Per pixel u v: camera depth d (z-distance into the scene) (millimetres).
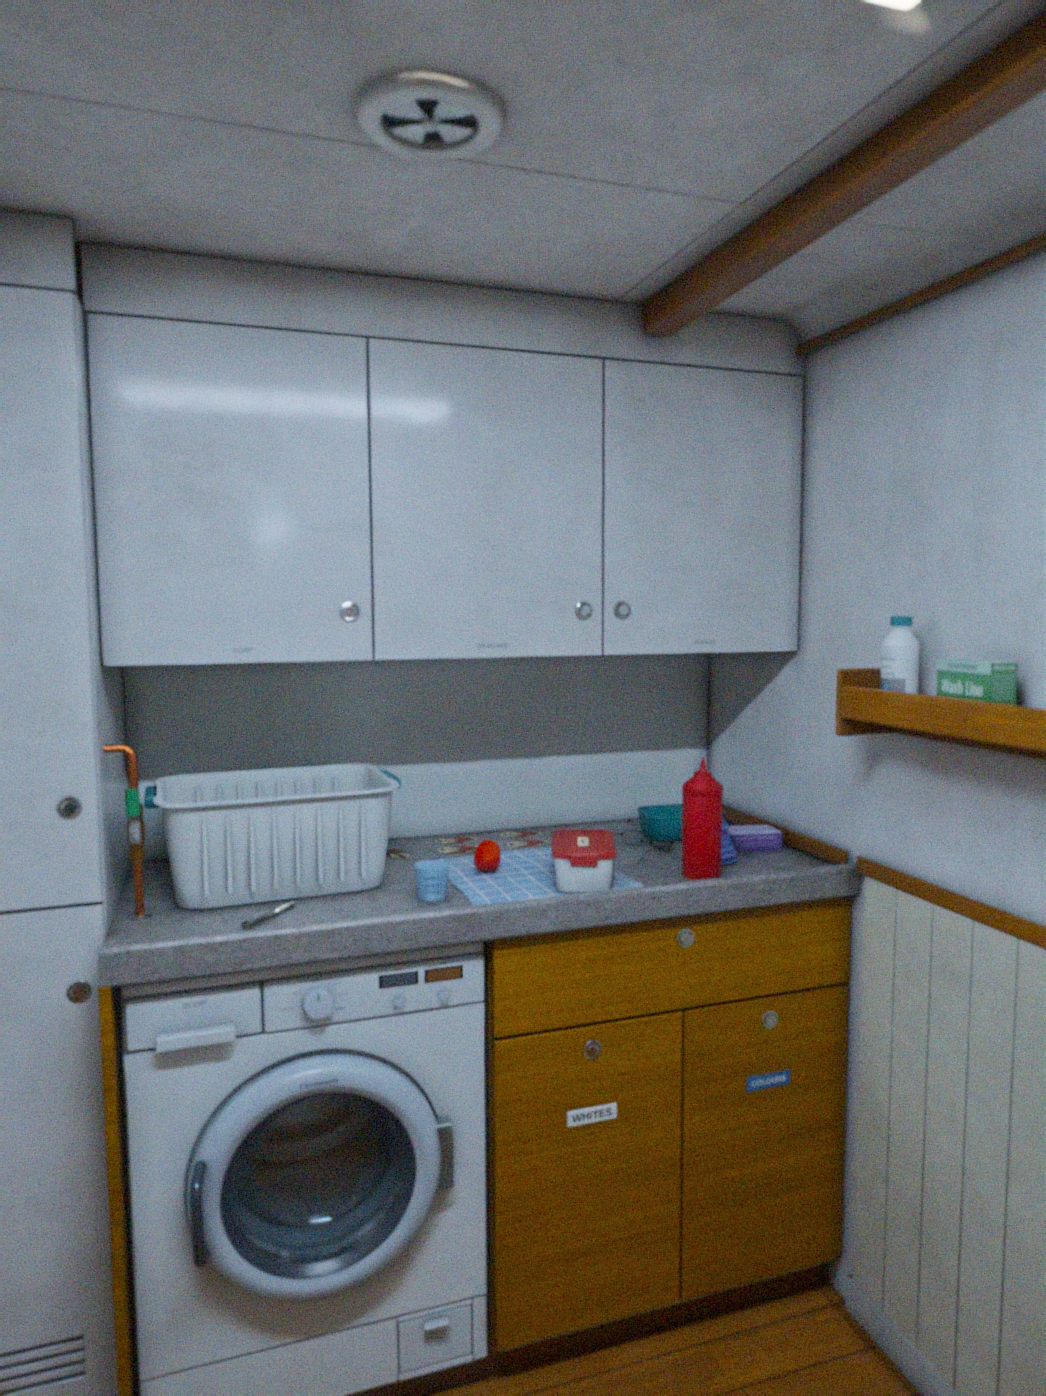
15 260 1383
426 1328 1636
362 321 1649
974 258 1492
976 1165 1554
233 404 1588
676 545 1881
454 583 1739
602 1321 1750
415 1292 1638
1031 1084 1441
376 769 1929
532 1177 1676
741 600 1941
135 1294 1484
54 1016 1487
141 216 1404
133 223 1430
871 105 1104
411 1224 1574
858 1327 1853
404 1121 1559
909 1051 1698
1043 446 1397
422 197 1344
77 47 983
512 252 1553
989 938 1511
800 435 1952
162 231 1460
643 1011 1721
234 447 1594
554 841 1789
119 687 1846
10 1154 1484
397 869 1891
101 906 1497
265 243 1510
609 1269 1745
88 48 985
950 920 1591
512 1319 1688
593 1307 1741
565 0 911
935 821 1635
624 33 964
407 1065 1597
